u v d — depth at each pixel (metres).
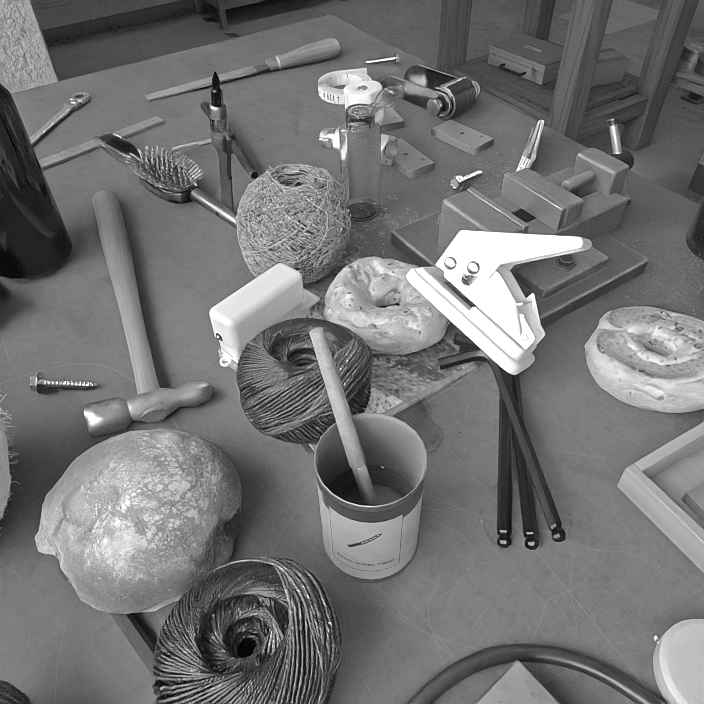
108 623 0.324
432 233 0.531
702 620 0.309
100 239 0.536
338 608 0.327
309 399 0.358
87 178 0.630
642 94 2.248
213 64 0.823
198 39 3.235
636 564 0.341
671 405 0.393
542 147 0.657
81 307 0.495
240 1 3.287
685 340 0.417
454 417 0.413
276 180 0.469
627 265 0.496
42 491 0.379
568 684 0.300
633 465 0.359
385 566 0.326
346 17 3.421
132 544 0.293
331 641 0.270
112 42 3.228
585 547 0.348
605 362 0.410
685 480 0.372
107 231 0.536
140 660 0.311
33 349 0.463
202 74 0.801
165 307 0.493
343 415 0.303
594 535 0.353
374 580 0.335
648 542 0.350
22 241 0.489
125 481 0.305
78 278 0.520
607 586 0.333
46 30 3.175
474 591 0.332
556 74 2.283
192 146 0.649
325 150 0.661
